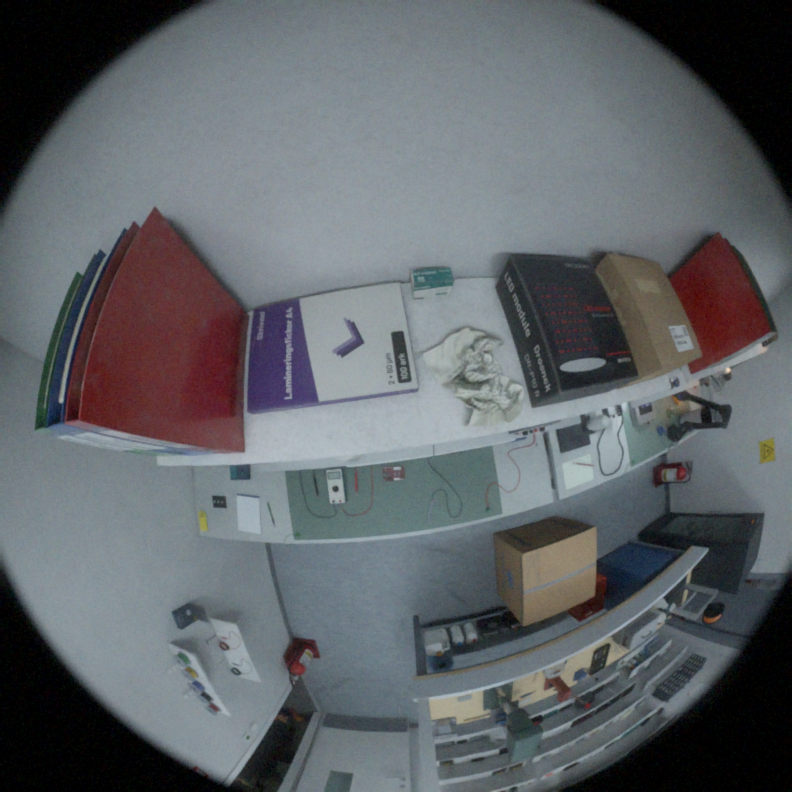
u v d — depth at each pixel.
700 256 0.313
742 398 0.879
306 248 0.395
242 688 0.699
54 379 0.128
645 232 0.348
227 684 0.625
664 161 0.163
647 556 1.317
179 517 1.012
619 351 0.356
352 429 0.429
